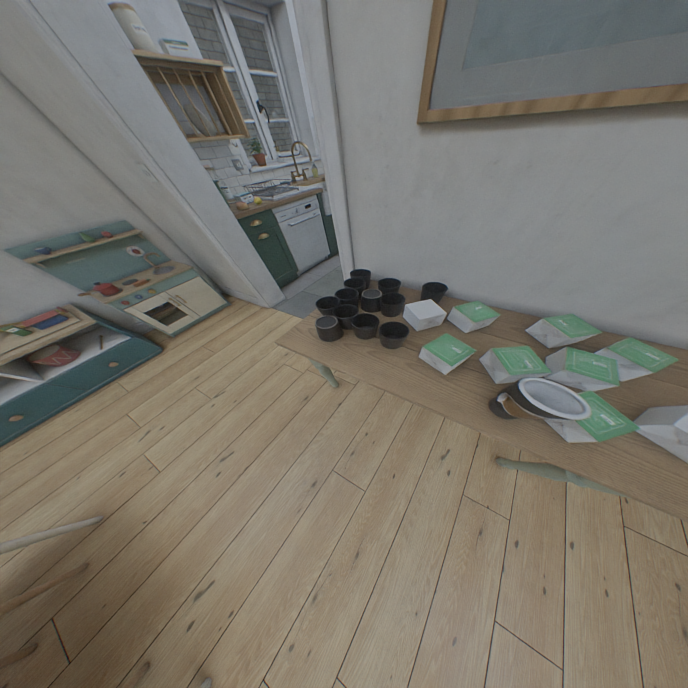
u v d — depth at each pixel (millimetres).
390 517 854
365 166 549
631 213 405
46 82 813
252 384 1354
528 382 384
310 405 1226
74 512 928
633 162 354
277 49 1703
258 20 1548
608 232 443
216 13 1375
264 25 1590
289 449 1061
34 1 583
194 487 969
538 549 768
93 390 1371
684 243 407
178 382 1400
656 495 353
